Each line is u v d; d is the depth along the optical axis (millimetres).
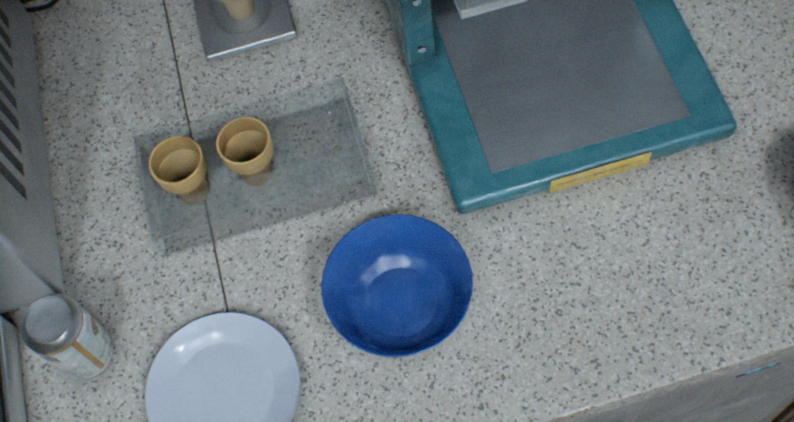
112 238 1136
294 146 1168
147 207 1150
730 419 1456
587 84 1132
